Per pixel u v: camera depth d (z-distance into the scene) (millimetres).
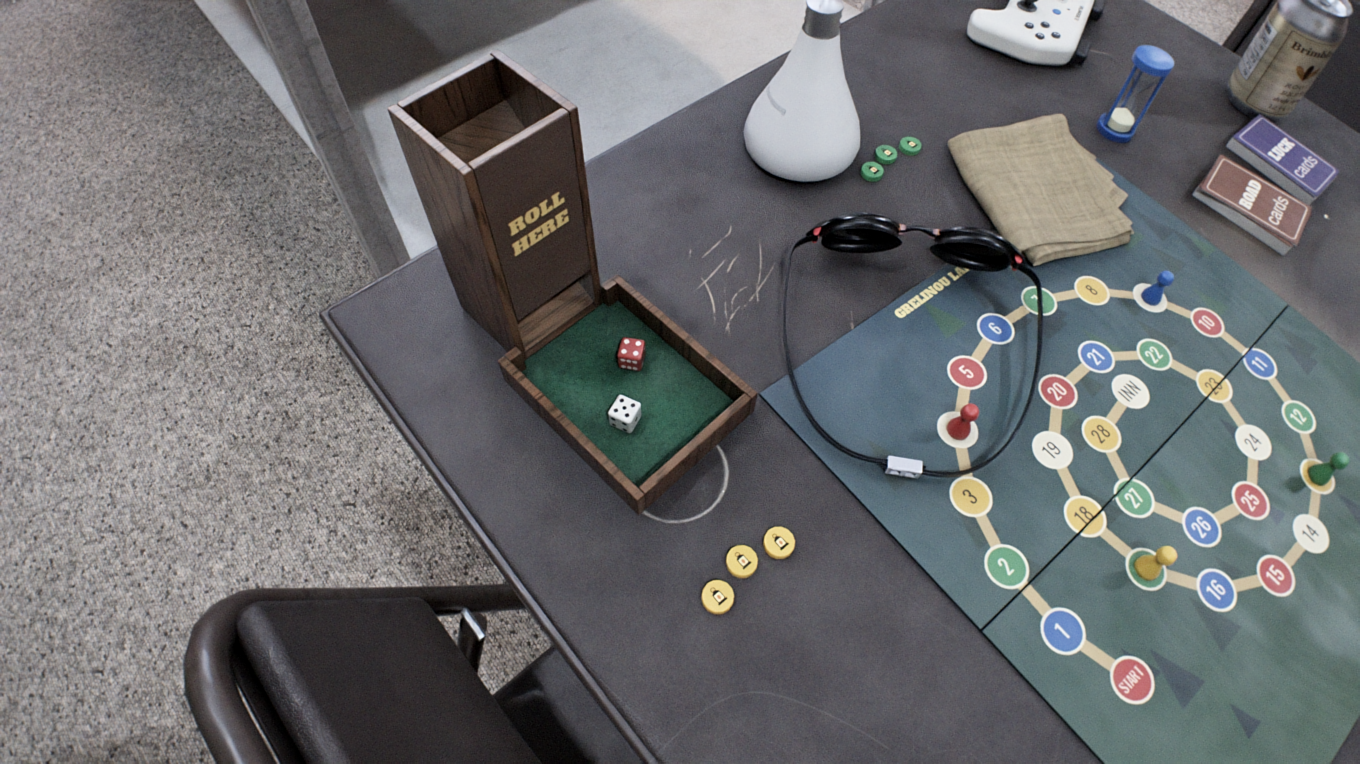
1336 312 541
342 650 385
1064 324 525
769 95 570
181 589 1108
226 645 341
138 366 1324
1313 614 413
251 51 1454
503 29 1489
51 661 1036
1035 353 511
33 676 1021
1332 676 392
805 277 546
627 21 1508
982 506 450
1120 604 418
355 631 406
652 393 486
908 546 436
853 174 605
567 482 457
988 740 382
